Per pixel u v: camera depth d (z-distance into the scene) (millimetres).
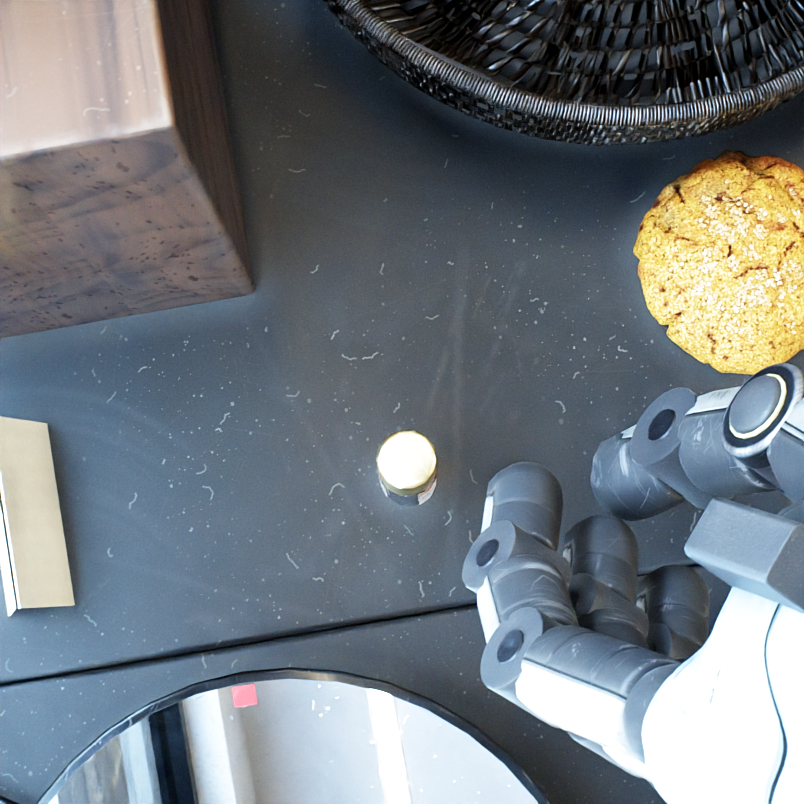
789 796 393
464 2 737
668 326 724
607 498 548
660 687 412
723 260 706
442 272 728
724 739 396
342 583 713
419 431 720
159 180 539
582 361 722
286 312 727
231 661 710
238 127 736
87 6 494
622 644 449
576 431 719
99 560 716
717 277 706
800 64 725
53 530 709
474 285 727
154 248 621
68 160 502
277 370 724
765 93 657
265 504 717
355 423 721
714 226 709
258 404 722
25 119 490
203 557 715
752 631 394
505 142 734
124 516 718
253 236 730
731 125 705
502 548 509
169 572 715
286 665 710
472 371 723
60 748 707
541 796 660
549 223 729
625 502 544
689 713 400
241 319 726
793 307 707
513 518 517
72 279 645
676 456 523
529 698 463
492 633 490
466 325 725
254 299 727
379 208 731
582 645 454
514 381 722
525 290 726
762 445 488
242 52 740
